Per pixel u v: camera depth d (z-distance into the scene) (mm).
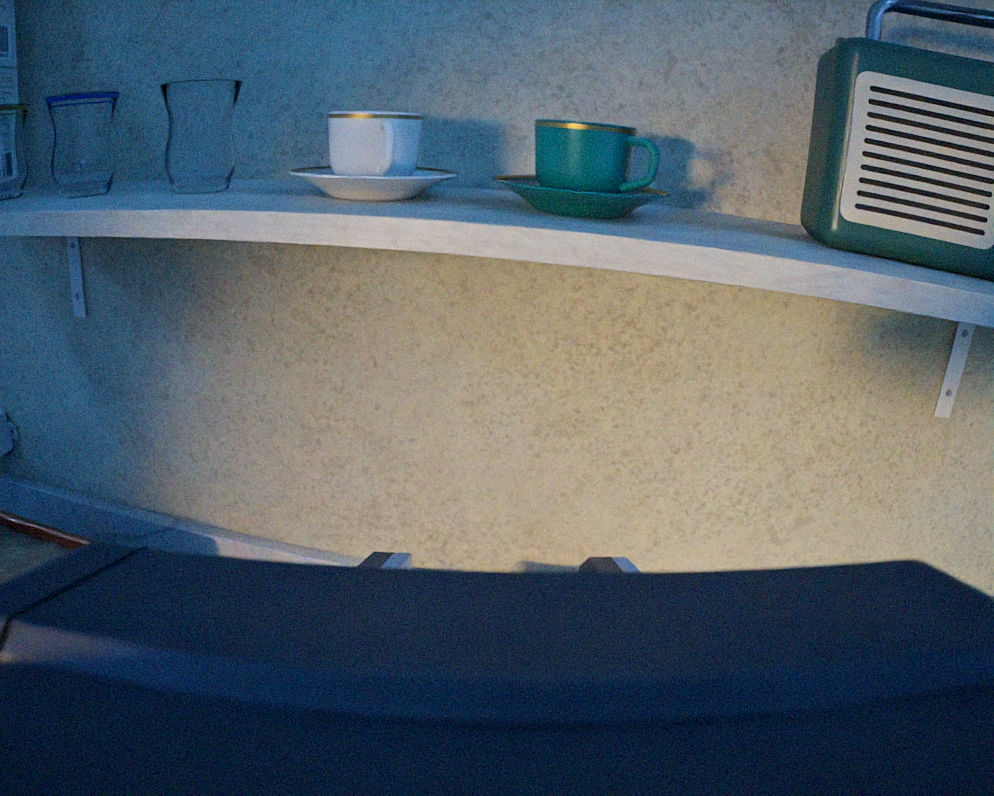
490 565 653
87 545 62
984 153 313
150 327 625
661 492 591
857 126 331
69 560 56
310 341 598
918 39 411
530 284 543
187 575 56
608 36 460
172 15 504
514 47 475
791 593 53
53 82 544
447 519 642
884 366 511
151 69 526
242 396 633
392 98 506
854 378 520
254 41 504
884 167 334
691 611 51
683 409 559
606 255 328
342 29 490
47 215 376
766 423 550
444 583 58
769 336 522
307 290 580
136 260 600
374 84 504
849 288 310
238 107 528
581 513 613
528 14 464
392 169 399
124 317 627
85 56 530
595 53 467
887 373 513
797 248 352
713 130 472
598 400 570
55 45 529
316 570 60
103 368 655
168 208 364
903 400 518
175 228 363
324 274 572
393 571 61
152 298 612
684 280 519
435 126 509
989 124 306
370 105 511
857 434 537
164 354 633
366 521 660
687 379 549
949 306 301
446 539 651
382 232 343
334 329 589
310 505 666
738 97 459
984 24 316
